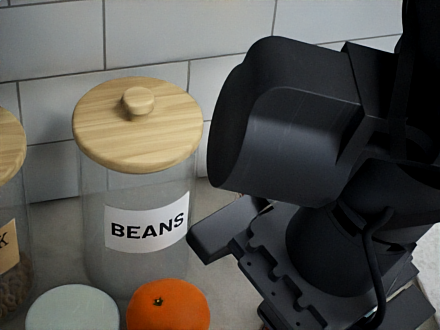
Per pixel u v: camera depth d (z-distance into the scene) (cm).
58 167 88.6
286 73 40.2
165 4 79.1
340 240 47.0
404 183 42.7
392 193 43.5
